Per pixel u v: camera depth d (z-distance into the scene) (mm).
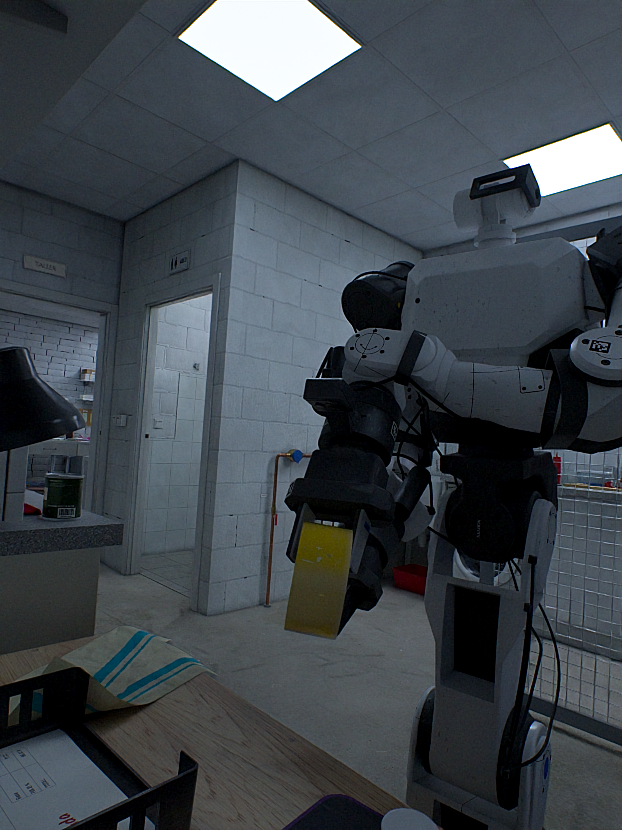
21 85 428
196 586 3268
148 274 4059
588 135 2825
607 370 536
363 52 2339
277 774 559
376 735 2004
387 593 3926
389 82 2520
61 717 621
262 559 3476
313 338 3763
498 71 2402
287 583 3632
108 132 3104
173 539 4812
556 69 2367
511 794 763
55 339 8798
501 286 757
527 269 736
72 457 8959
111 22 355
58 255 4091
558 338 750
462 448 867
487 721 783
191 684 746
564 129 2797
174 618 3115
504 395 589
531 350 744
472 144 2987
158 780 538
